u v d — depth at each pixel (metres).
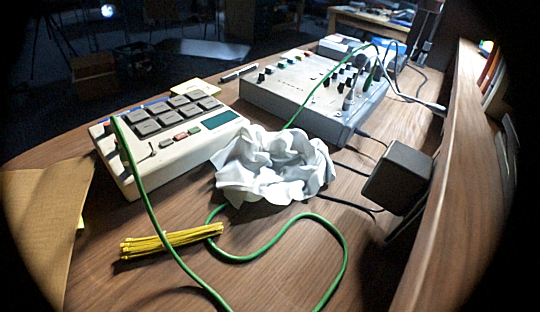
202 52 1.788
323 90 0.443
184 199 0.284
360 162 0.363
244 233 0.256
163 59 1.798
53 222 0.222
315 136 0.406
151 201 0.277
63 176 0.267
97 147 0.289
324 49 0.727
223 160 0.315
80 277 0.199
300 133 0.330
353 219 0.281
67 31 3.393
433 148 0.409
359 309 0.201
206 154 0.322
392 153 0.227
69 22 3.904
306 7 5.464
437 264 0.097
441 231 0.111
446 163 0.156
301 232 0.263
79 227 0.229
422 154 0.230
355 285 0.219
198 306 0.196
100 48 2.738
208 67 1.789
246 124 0.355
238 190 0.289
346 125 0.356
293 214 0.280
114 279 0.204
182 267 0.209
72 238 0.210
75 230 0.218
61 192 0.250
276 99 0.421
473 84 0.300
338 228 0.270
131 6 3.969
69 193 0.248
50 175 0.272
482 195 0.132
